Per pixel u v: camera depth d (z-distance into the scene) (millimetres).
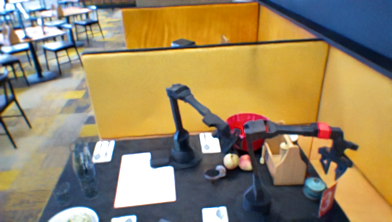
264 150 1719
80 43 6943
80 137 3402
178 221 1352
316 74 2393
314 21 2765
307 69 2366
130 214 1398
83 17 9981
